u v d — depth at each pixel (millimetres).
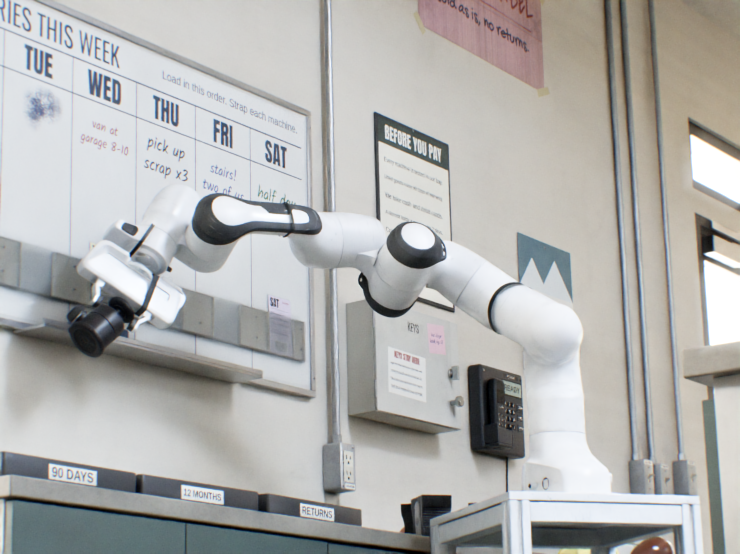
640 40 5796
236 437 3866
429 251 3590
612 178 5478
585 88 5434
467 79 4887
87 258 3397
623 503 3436
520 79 5120
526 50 5177
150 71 3819
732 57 6376
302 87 4271
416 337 4331
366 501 4202
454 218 4717
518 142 5053
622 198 5467
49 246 3493
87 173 3612
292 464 4004
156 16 3884
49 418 3435
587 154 5374
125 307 3388
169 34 3909
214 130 3959
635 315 5450
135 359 3635
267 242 4044
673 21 6025
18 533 2865
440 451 4483
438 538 3658
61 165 3557
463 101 4851
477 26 4975
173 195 3533
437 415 4347
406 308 3698
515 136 5045
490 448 4593
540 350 3583
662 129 5818
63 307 3496
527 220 5021
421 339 4346
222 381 3859
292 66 4252
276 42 4217
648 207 5643
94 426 3528
